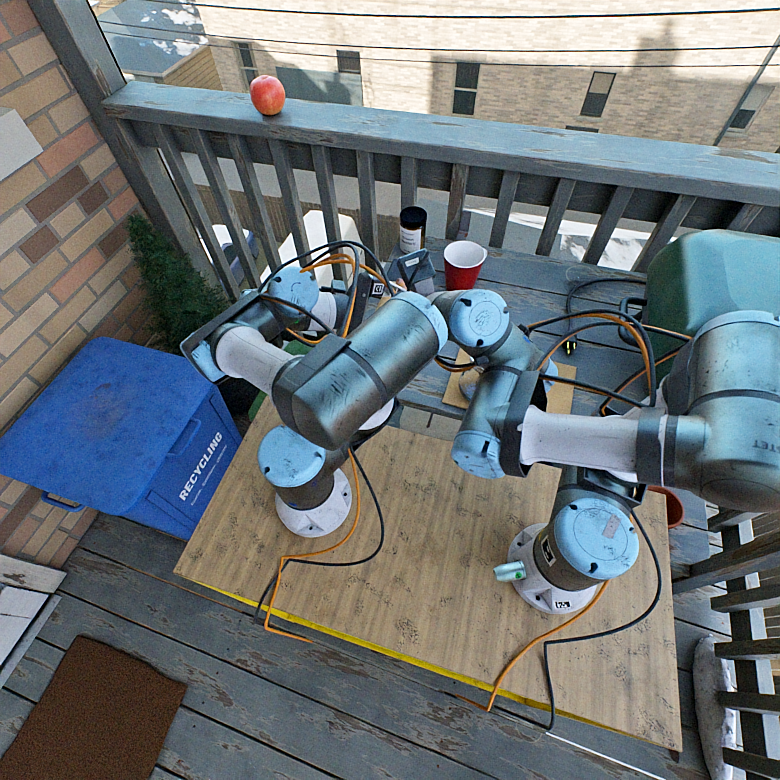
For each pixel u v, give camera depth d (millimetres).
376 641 618
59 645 1365
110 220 1353
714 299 617
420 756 1184
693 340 429
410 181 1067
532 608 634
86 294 1336
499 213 1061
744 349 360
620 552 481
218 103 1099
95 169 1265
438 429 1253
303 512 649
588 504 512
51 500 1059
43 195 1145
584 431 392
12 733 1244
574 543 488
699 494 348
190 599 1426
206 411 1209
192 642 1356
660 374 656
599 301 977
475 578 660
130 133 1242
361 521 715
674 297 673
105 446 1060
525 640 612
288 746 1206
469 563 672
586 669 591
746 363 352
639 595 639
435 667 1186
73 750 1212
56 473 1026
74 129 1182
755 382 339
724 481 319
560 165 897
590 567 475
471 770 1164
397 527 707
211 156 1214
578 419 404
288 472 549
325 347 394
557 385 846
